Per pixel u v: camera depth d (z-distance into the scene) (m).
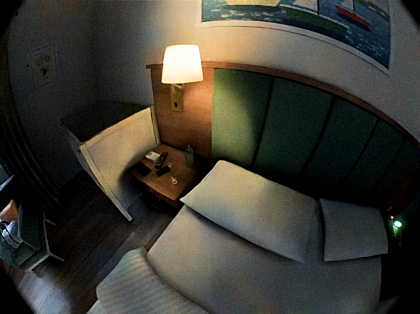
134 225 1.049
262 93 0.597
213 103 0.743
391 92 0.240
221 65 0.604
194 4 0.495
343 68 0.376
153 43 0.734
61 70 0.776
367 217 0.397
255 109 0.655
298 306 0.235
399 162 0.285
